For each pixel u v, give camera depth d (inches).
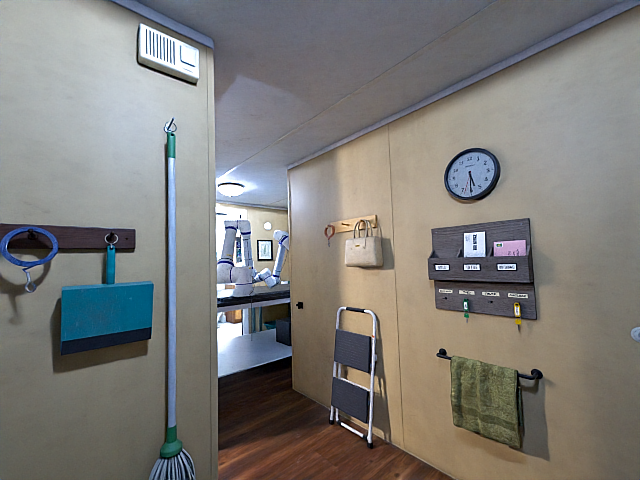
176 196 43.39
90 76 37.59
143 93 41.43
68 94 36.03
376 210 79.59
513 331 54.68
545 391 51.01
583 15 46.77
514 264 51.91
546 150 51.26
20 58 33.52
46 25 35.19
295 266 108.38
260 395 104.31
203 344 44.60
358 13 44.44
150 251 40.67
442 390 64.93
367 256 75.23
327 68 56.69
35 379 32.59
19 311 32.10
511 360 54.89
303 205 105.04
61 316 32.28
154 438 39.64
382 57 54.18
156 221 41.41
